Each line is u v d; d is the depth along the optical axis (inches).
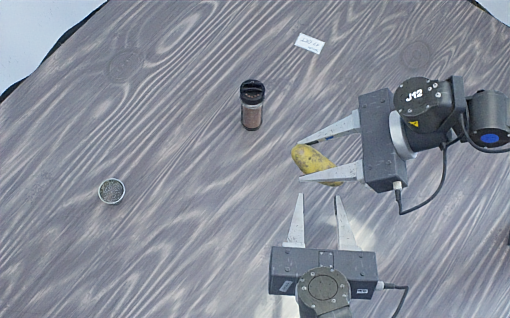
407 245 43.79
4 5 41.84
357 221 44.47
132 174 45.62
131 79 48.92
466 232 44.24
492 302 42.13
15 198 44.65
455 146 47.06
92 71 49.18
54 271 42.50
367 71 49.63
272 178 45.70
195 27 51.06
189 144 46.69
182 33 50.79
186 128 47.23
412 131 32.08
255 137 47.03
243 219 44.38
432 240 43.96
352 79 49.28
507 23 51.85
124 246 43.38
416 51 50.55
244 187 45.37
